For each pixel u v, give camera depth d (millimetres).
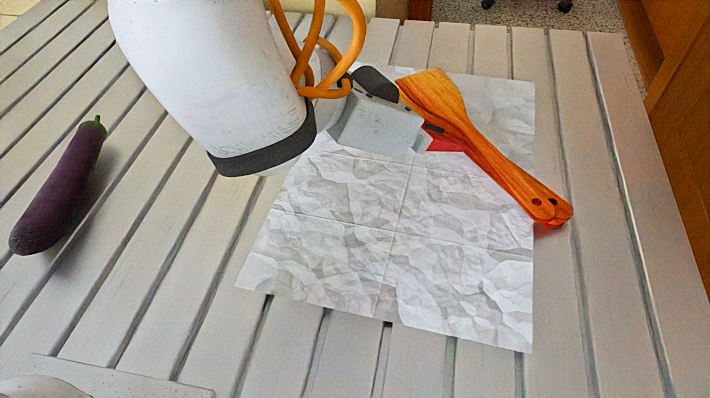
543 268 460
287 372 402
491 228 495
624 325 418
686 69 1407
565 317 425
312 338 422
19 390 316
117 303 453
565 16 2283
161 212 528
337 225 506
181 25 213
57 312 449
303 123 308
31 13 862
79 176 528
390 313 435
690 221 1250
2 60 757
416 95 616
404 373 398
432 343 414
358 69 422
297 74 306
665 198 513
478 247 479
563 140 585
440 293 446
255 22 237
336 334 423
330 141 596
